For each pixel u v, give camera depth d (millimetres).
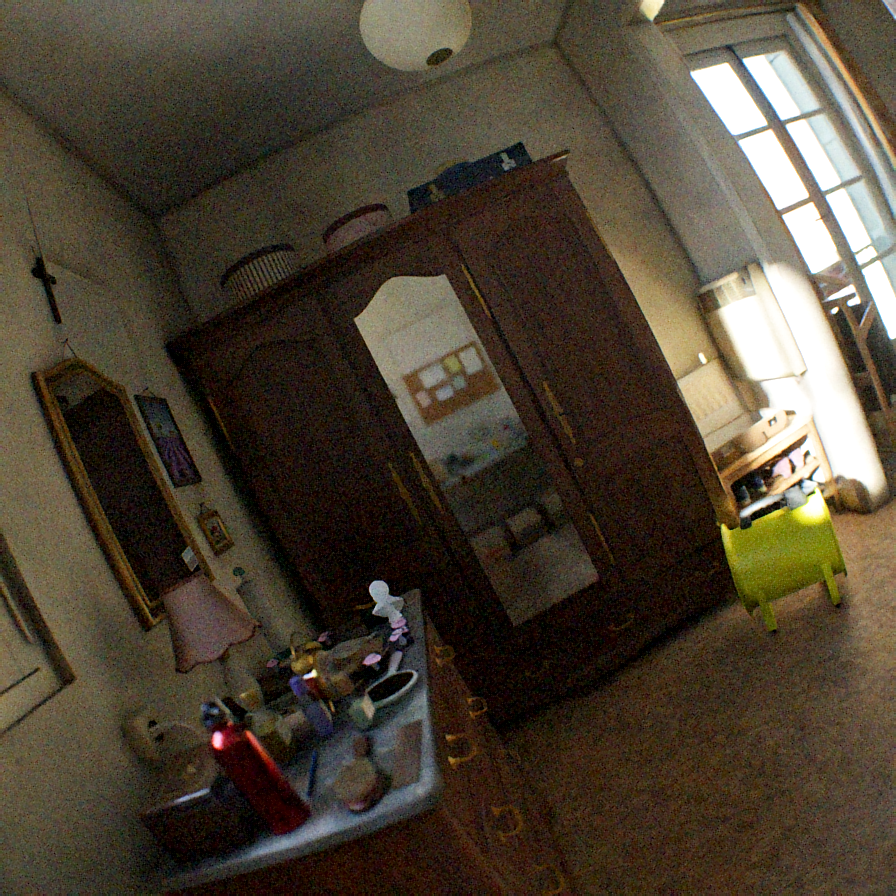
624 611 2336
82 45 1347
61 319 1336
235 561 1857
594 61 2693
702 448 2339
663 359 2346
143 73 1674
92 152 1913
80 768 689
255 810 672
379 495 2229
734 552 2052
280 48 1987
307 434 2204
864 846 921
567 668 2317
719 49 3031
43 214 1408
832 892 856
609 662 2337
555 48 2905
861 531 2284
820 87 3098
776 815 1195
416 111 2841
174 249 2738
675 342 2968
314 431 2206
